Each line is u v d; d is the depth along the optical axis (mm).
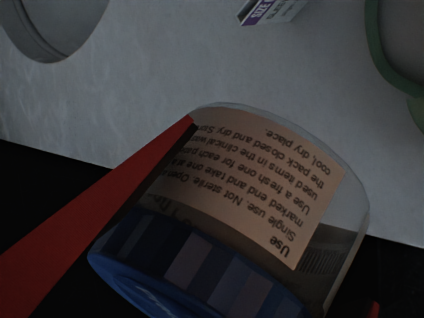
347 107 244
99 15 668
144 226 122
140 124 404
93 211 100
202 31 319
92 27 653
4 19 651
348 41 236
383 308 1381
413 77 213
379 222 243
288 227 120
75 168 857
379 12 219
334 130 254
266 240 117
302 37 257
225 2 297
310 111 263
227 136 129
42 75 555
